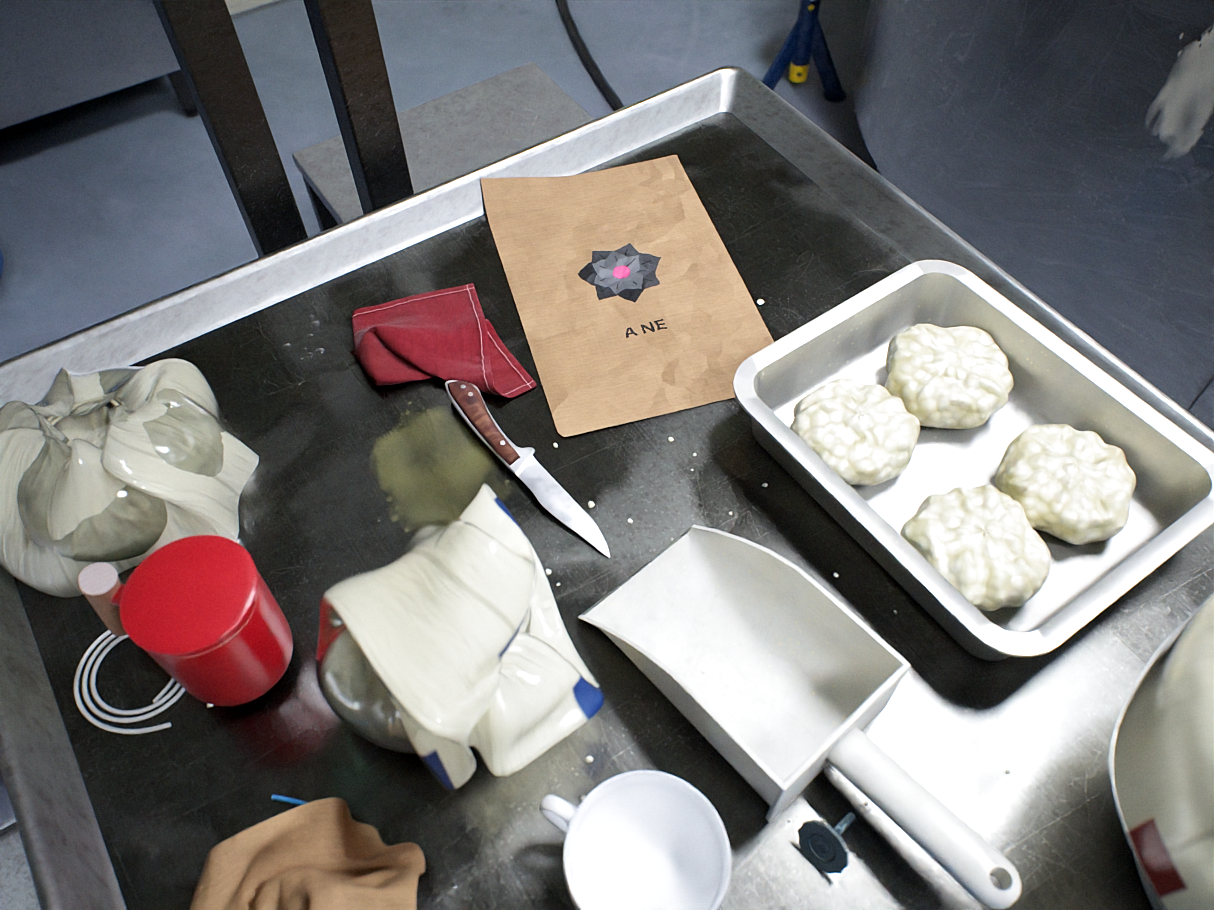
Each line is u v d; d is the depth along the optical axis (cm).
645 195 103.8
